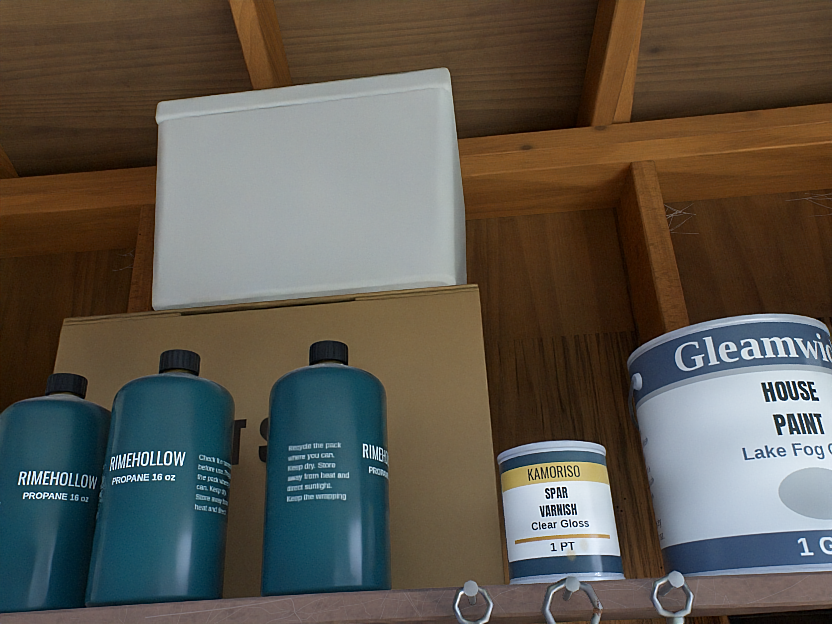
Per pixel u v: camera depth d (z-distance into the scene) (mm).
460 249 889
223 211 804
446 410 704
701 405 565
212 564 538
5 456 590
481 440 689
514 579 527
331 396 553
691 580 457
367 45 1275
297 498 524
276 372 741
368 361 734
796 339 568
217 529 551
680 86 1330
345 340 747
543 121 1377
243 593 656
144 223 1189
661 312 1044
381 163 801
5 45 1276
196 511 538
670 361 595
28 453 588
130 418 556
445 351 730
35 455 588
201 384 577
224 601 478
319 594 475
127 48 1278
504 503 554
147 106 1354
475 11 1235
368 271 755
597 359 1169
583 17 1243
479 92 1336
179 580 513
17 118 1371
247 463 705
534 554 514
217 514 555
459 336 735
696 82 1325
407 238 763
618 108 1208
